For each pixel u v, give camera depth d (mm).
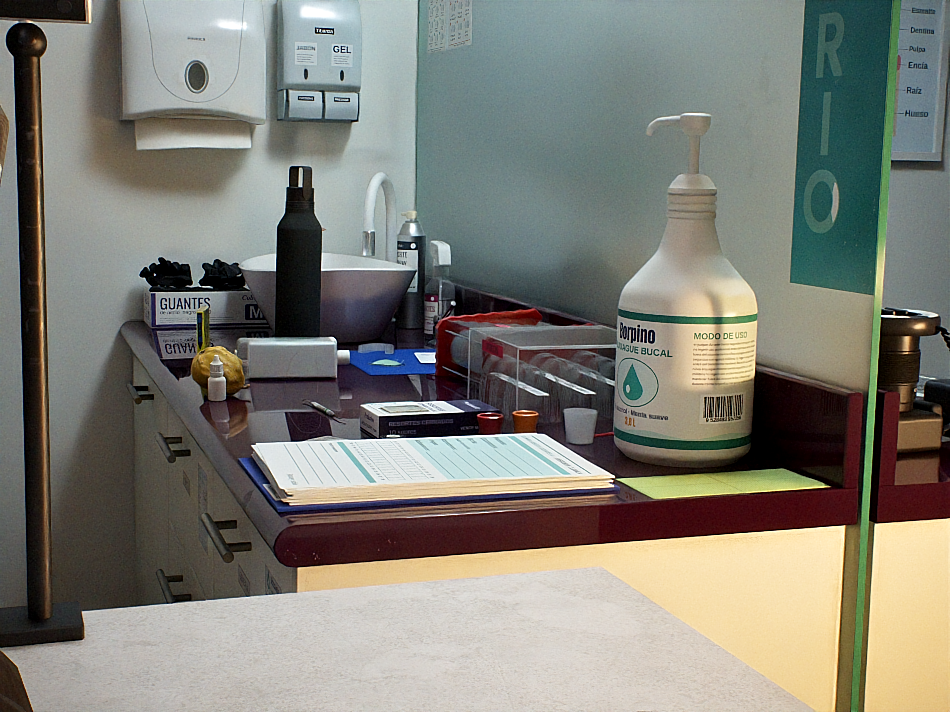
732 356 1481
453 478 1336
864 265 1412
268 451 1445
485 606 1115
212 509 1750
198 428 1707
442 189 2753
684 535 1358
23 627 1009
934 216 3384
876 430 1429
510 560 1315
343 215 2892
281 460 1402
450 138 2695
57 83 2670
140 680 942
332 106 2765
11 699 295
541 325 2052
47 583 1027
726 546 1393
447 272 2552
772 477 1456
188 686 933
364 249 2672
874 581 1459
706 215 1503
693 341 1468
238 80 2669
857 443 1411
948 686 1511
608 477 1382
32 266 991
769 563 1413
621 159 1957
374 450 1461
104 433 2789
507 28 2380
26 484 1015
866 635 1469
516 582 1181
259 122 2711
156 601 2446
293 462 1394
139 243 2761
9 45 968
